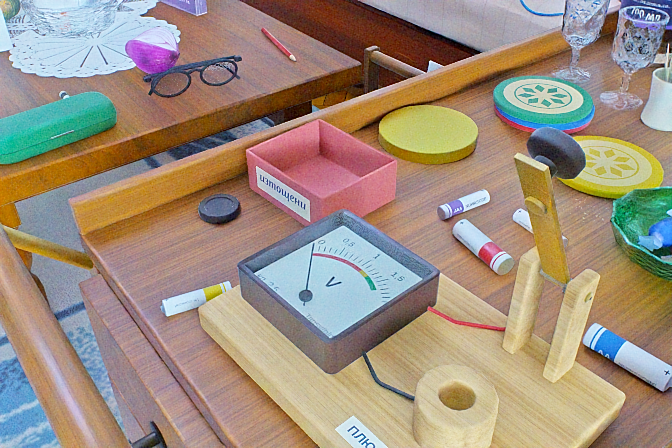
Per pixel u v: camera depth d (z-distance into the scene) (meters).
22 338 0.318
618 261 0.452
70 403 0.285
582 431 0.315
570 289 0.303
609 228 0.481
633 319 0.408
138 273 0.445
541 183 0.249
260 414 0.354
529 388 0.336
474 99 0.648
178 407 0.382
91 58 1.028
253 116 0.937
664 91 0.577
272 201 0.507
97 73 0.986
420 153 0.549
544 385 0.338
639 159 0.544
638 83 0.674
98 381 1.124
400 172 0.544
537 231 0.288
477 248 0.449
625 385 0.367
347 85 1.019
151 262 0.454
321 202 0.456
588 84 0.673
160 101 0.914
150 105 0.904
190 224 0.489
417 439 0.309
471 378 0.309
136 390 0.431
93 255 0.466
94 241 0.474
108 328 0.433
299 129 0.534
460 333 0.367
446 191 0.521
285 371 0.346
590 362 0.381
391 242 0.391
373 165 0.514
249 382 0.371
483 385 0.305
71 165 0.805
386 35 1.502
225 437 0.347
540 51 0.712
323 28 1.691
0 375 1.136
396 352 0.356
